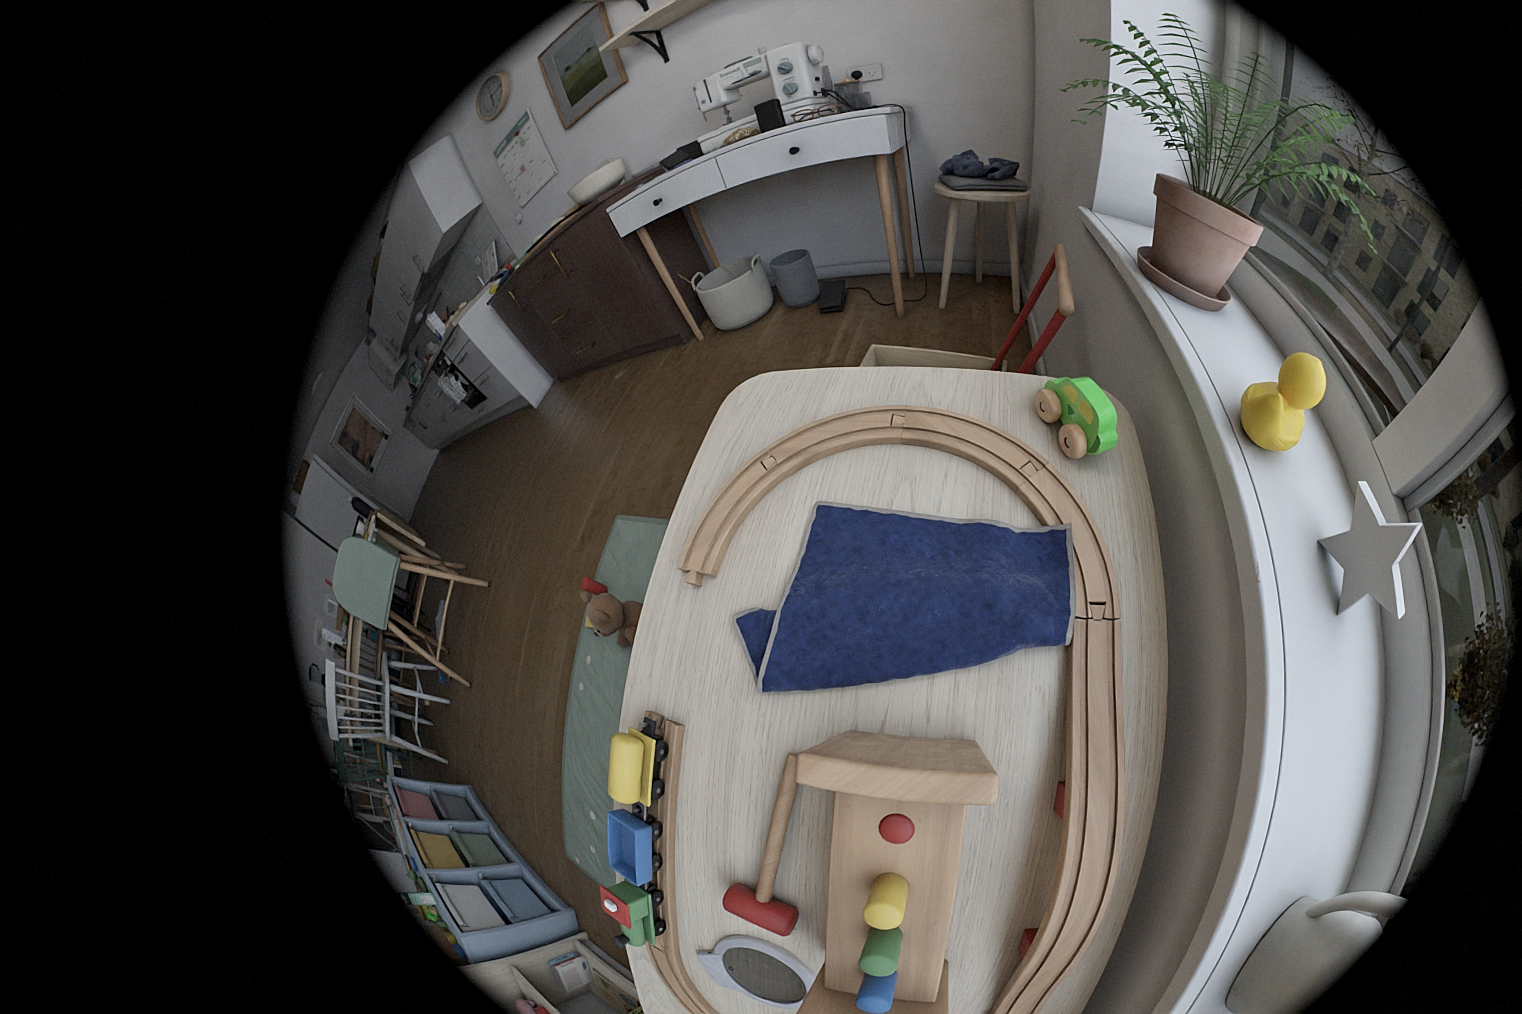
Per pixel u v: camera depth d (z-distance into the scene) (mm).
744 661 278
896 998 99
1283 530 164
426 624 858
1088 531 287
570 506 974
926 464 340
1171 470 308
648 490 940
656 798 207
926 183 913
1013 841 199
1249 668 149
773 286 1387
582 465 1054
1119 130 251
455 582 942
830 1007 84
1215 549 229
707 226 1058
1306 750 100
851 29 309
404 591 1016
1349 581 118
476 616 830
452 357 800
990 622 258
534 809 502
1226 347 245
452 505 1281
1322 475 175
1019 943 151
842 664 261
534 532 957
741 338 1211
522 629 783
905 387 387
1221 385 222
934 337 1073
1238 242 178
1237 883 74
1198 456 258
